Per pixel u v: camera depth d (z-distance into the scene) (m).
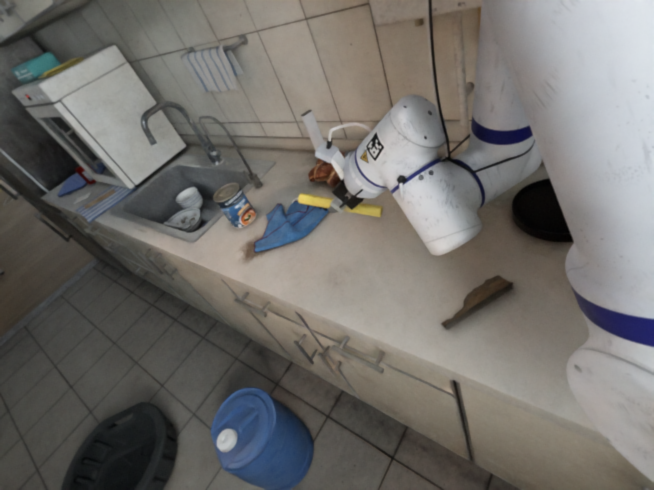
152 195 1.601
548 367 0.535
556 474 0.731
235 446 1.105
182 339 1.962
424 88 0.890
